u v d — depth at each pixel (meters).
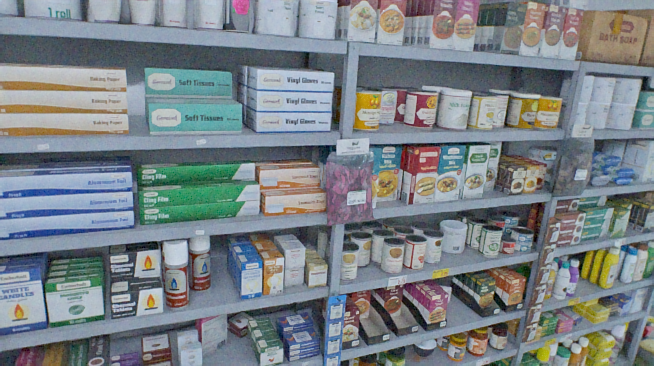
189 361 1.302
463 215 1.824
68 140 1.005
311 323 1.526
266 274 1.321
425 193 1.472
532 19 1.463
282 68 1.287
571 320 2.039
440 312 1.669
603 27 1.605
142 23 1.058
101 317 1.163
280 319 1.525
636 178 1.976
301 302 1.737
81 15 1.009
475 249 1.769
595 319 2.117
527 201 1.672
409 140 1.379
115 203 1.096
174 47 1.329
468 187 1.549
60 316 1.119
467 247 1.783
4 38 1.157
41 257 1.118
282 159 1.570
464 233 1.706
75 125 1.020
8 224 1.012
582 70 1.591
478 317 1.775
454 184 1.520
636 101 1.785
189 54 1.352
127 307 1.178
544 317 1.980
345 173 1.244
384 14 1.246
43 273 1.118
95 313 1.154
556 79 1.990
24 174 1.011
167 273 1.208
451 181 1.510
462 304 1.862
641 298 2.241
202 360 1.428
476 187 1.564
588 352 2.259
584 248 1.901
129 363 1.269
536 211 1.868
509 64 1.453
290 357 1.445
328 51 1.193
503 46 1.436
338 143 1.233
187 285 1.241
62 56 1.221
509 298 1.813
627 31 1.660
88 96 1.015
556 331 2.027
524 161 1.729
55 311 1.111
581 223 1.866
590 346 2.265
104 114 1.040
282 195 1.277
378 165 1.368
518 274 1.848
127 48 1.280
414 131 1.389
